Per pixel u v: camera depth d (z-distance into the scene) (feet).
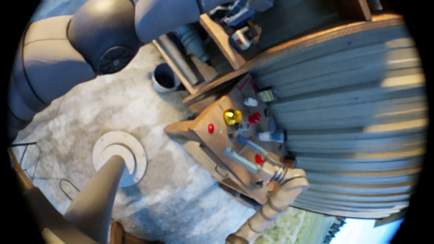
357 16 0.276
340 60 1.075
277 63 1.867
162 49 1.954
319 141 2.263
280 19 1.291
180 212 3.680
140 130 3.299
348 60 0.971
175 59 1.949
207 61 2.576
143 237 2.561
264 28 1.552
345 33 0.406
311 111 1.992
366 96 0.984
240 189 3.377
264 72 2.164
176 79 3.725
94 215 0.458
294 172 0.987
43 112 1.052
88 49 0.172
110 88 2.751
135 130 3.201
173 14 0.287
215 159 1.844
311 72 1.555
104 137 2.471
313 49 1.291
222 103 1.752
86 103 2.236
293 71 1.762
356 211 2.285
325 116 1.831
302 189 0.899
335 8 0.594
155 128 3.601
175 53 1.903
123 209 2.488
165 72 3.679
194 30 1.845
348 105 1.335
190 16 0.348
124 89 3.041
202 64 2.488
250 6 0.659
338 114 1.590
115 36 0.212
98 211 0.544
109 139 2.562
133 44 0.291
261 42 1.756
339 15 0.609
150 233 2.778
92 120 2.356
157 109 3.688
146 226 2.783
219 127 1.682
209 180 4.625
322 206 4.217
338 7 0.504
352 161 1.767
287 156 3.016
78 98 2.045
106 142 2.494
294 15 1.116
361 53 0.732
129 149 2.778
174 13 0.286
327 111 1.730
